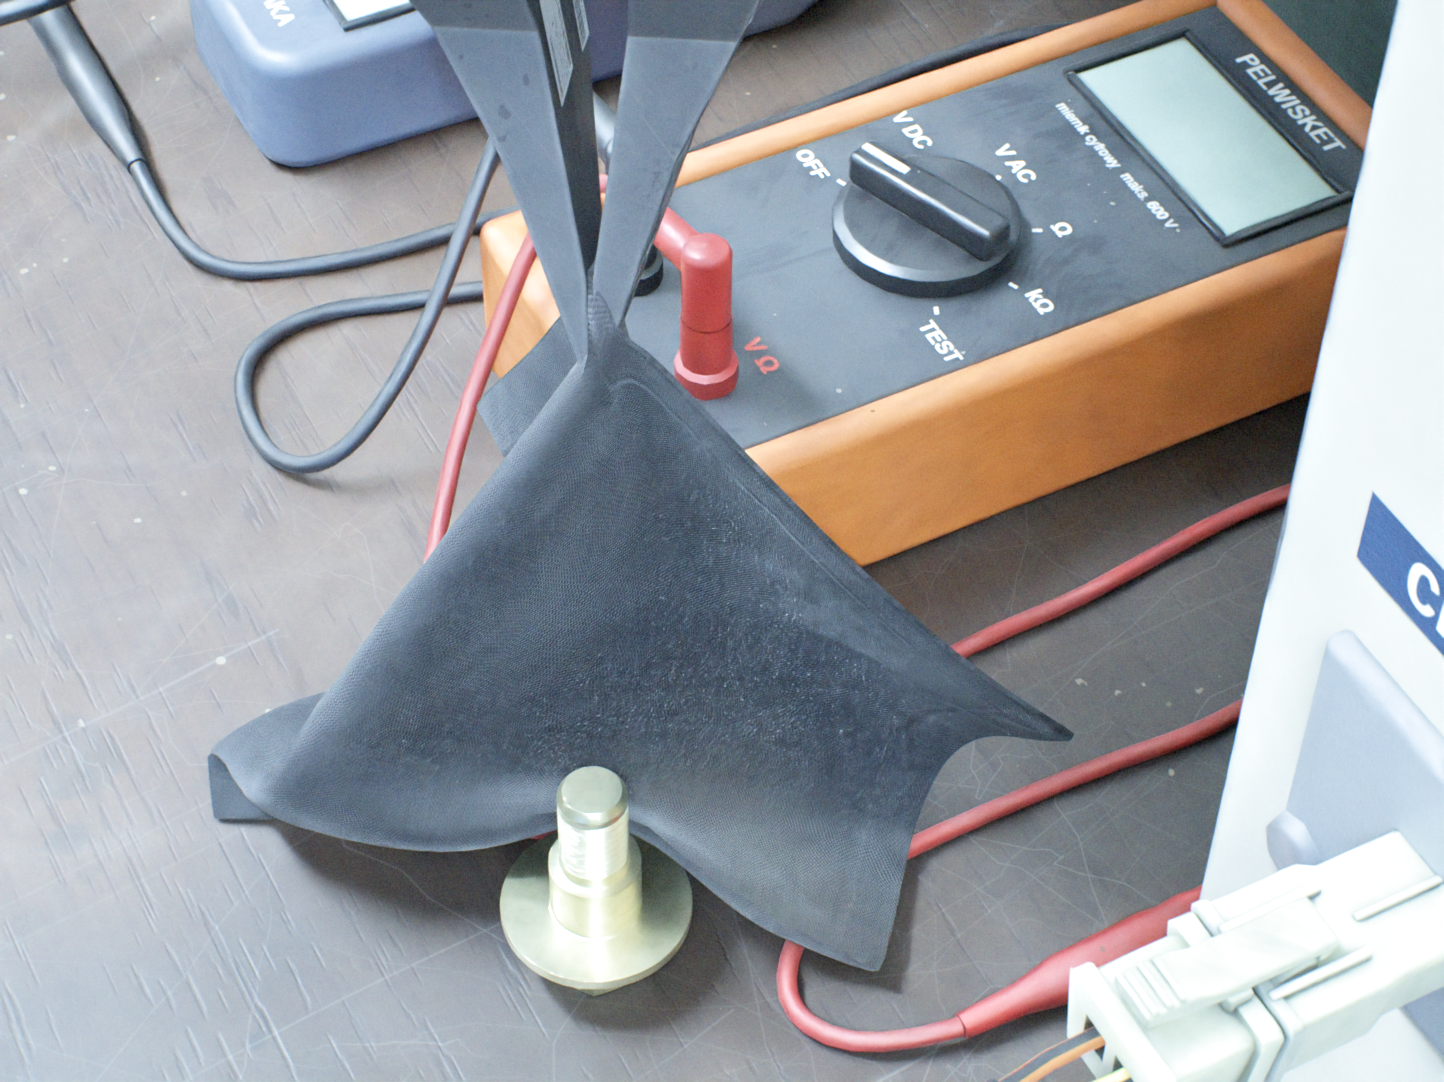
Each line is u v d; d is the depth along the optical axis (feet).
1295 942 0.887
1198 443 2.037
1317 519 0.927
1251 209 1.995
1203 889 1.098
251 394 2.050
